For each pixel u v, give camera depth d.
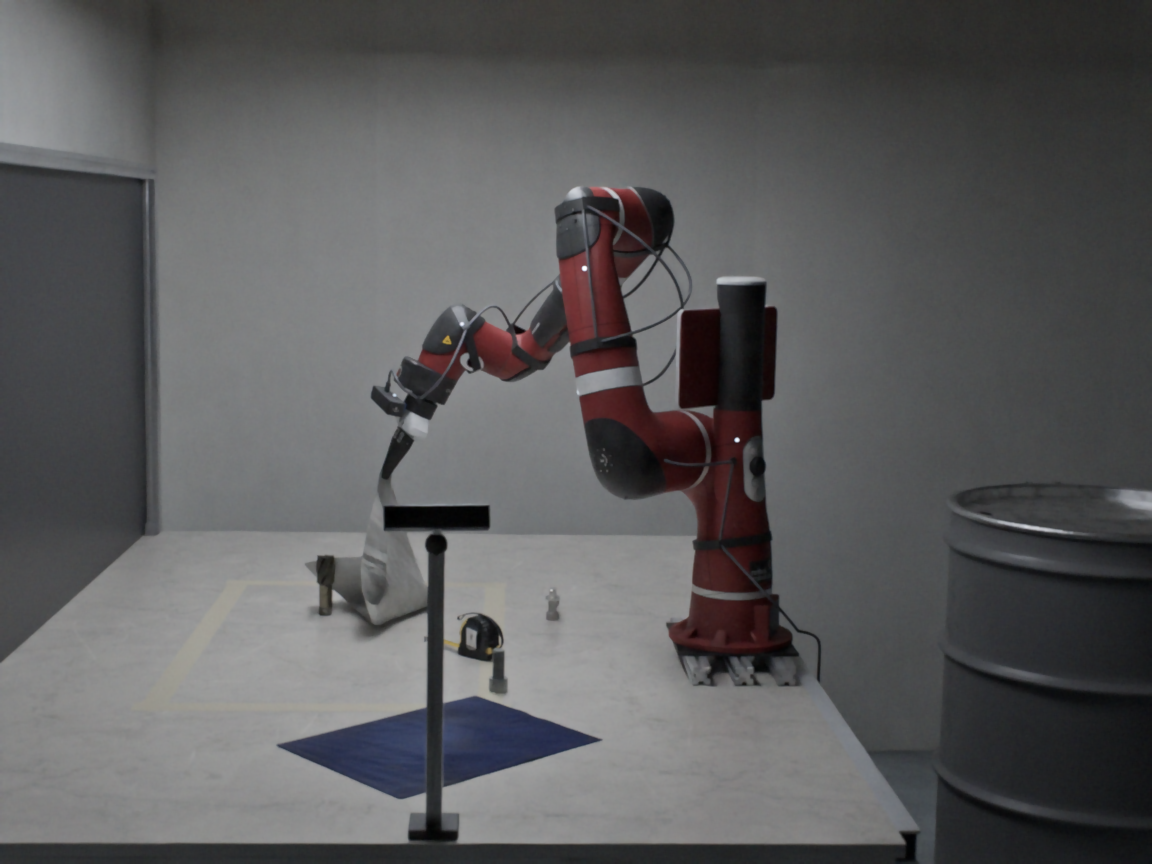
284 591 3.187
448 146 4.234
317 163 4.218
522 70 4.220
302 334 4.273
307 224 4.237
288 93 4.191
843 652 4.477
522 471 4.356
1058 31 4.294
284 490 4.323
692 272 4.316
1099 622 3.178
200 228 4.221
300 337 4.273
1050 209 4.354
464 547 3.645
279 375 4.283
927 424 4.409
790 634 2.745
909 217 4.333
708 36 4.239
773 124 4.279
